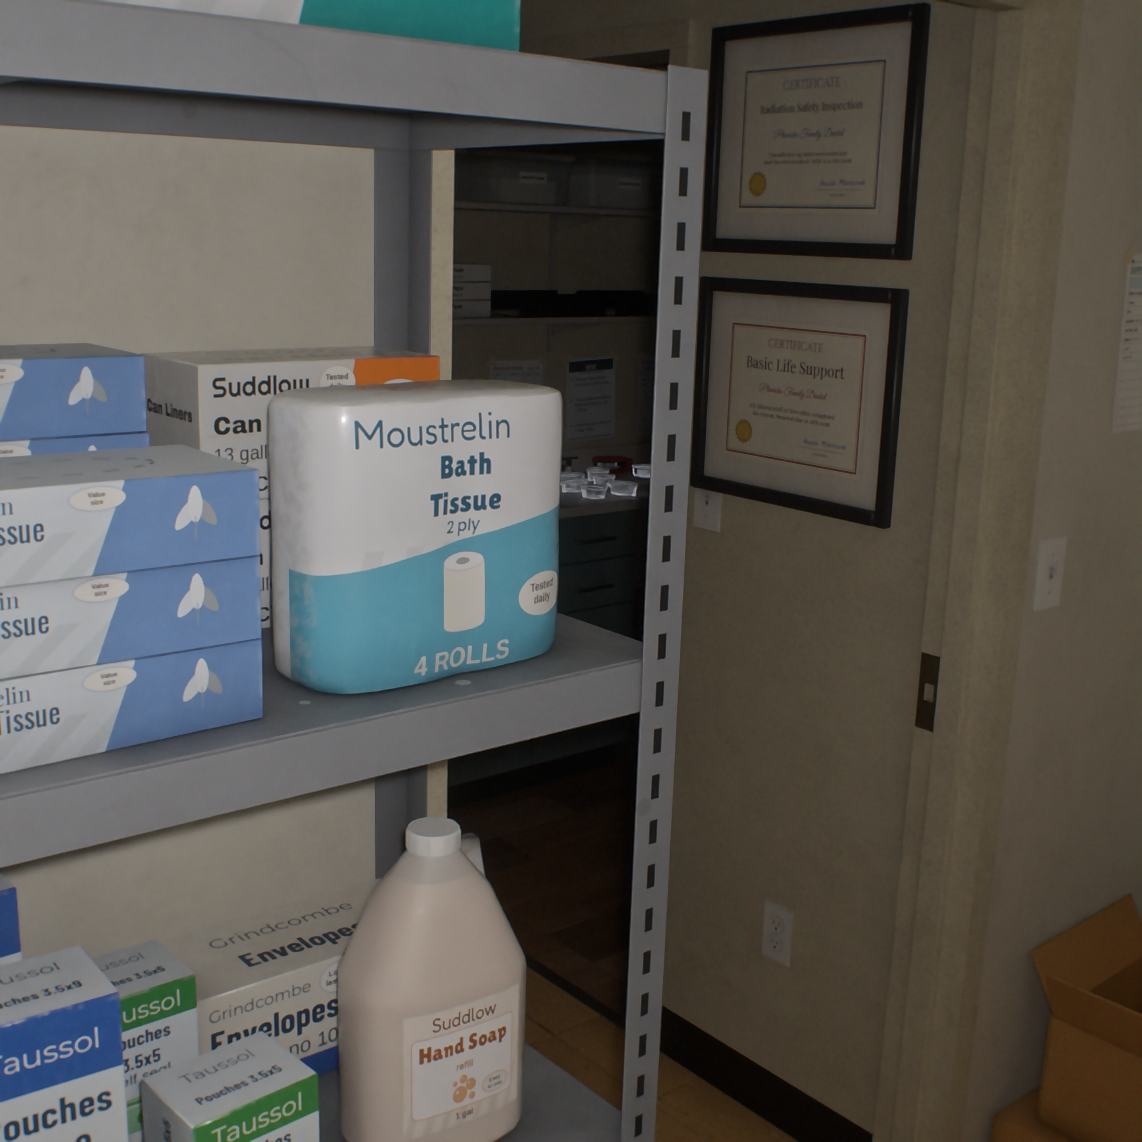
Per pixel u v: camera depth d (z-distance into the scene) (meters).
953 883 2.242
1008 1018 2.395
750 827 2.729
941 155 2.206
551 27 2.885
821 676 2.539
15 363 0.943
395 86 0.844
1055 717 2.289
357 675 0.962
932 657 2.219
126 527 0.825
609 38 2.739
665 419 1.036
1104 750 2.418
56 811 0.799
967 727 2.185
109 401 0.988
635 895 1.118
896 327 2.291
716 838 2.808
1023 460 2.060
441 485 0.970
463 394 0.989
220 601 0.876
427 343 1.306
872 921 2.517
